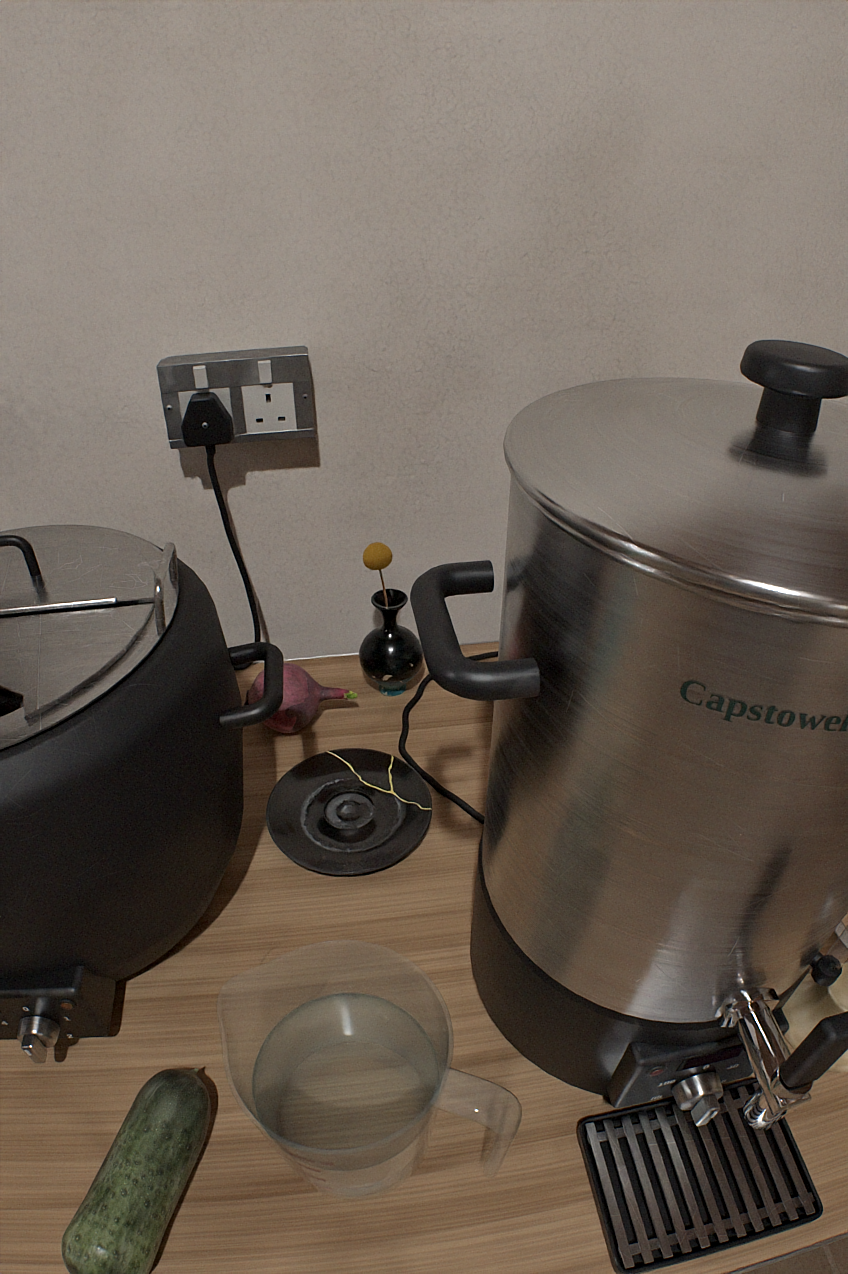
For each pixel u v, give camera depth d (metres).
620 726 0.270
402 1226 0.385
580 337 0.739
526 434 0.301
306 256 0.658
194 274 0.652
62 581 0.472
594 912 0.335
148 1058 0.472
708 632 0.228
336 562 0.864
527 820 0.350
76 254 0.623
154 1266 0.361
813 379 0.249
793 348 0.264
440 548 0.872
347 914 0.575
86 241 0.618
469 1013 0.504
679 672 0.242
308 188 0.621
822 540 0.217
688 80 0.593
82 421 0.720
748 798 0.257
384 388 0.747
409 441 0.786
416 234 0.659
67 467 0.747
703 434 0.270
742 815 0.262
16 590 0.464
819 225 0.687
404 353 0.728
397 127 0.598
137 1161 0.373
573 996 0.382
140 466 0.759
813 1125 0.418
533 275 0.695
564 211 0.660
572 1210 0.389
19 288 0.631
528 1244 0.374
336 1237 0.380
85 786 0.368
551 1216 0.387
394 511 0.835
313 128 0.590
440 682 0.292
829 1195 0.379
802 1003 0.474
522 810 0.352
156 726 0.399
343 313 0.696
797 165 0.647
